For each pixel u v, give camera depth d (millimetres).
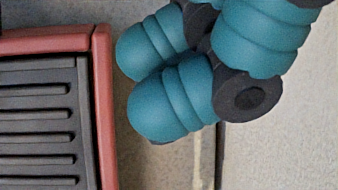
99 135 228
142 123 71
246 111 71
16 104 221
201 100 68
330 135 165
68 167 239
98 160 236
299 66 195
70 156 234
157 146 339
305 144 193
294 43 60
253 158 281
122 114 325
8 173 234
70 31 218
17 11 285
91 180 231
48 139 227
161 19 78
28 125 227
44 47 207
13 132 226
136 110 71
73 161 234
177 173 350
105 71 217
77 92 226
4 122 223
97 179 246
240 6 58
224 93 66
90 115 221
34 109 224
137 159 340
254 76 64
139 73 81
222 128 368
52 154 235
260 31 58
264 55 61
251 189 288
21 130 227
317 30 170
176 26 77
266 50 60
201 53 73
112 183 239
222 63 67
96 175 237
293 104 206
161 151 341
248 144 292
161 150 341
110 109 225
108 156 232
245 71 63
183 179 353
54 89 218
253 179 283
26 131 227
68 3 291
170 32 77
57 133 229
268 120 247
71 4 291
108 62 217
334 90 160
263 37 58
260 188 267
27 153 232
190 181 355
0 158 226
